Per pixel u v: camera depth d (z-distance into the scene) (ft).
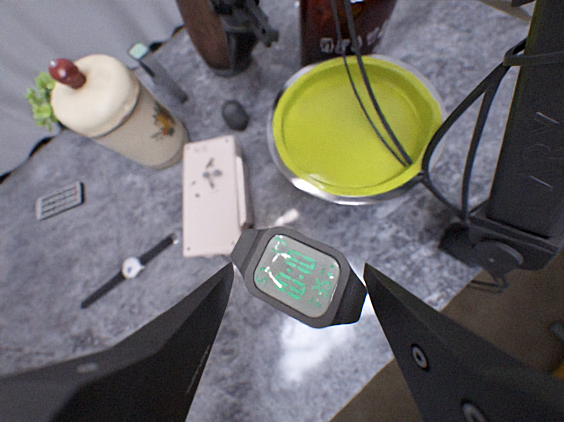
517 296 2.833
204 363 0.270
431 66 1.231
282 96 0.889
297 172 0.795
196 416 0.999
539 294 2.798
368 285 0.328
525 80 0.366
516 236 0.593
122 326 1.165
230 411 0.981
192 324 0.239
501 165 0.504
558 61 0.320
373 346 0.949
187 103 1.472
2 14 1.092
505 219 0.601
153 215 1.302
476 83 1.161
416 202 1.065
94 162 1.485
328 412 0.918
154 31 1.598
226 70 1.391
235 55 0.937
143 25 1.560
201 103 1.451
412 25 1.319
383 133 0.835
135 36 1.544
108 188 1.410
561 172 0.418
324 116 0.897
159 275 1.201
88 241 1.336
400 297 0.250
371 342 0.953
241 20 0.760
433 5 1.329
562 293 2.760
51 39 1.287
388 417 2.754
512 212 0.567
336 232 1.095
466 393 0.166
